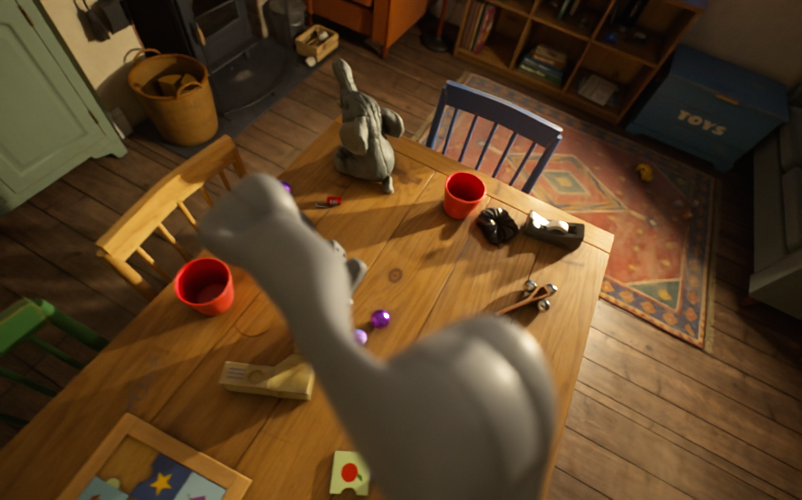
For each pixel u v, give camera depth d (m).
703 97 2.277
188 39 2.030
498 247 1.064
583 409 1.603
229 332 0.851
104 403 0.750
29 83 1.485
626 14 2.362
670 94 2.346
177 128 1.933
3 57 1.381
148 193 0.862
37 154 1.624
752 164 2.609
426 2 2.768
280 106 2.316
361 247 1.008
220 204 0.415
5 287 1.568
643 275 1.997
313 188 1.089
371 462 0.210
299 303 0.282
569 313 0.985
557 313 0.981
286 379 0.747
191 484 0.692
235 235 0.377
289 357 0.770
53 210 1.768
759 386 1.760
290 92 2.392
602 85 2.711
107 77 1.839
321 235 1.011
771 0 2.160
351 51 2.698
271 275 0.323
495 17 2.703
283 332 0.866
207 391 0.784
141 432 0.722
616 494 1.453
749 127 2.278
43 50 1.473
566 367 0.909
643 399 1.659
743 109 2.228
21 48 1.419
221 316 0.867
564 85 2.681
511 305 0.976
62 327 0.788
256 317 0.876
